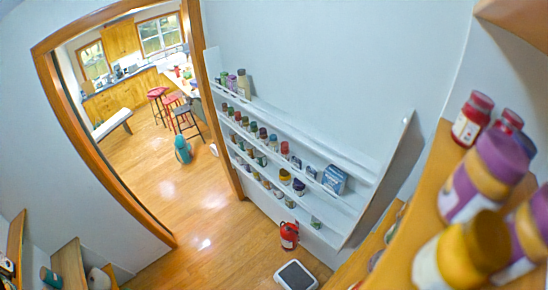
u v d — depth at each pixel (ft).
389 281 0.480
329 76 2.023
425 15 1.045
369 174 1.929
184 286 4.205
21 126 0.945
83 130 2.399
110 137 9.965
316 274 4.843
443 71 1.159
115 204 3.171
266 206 5.990
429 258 0.406
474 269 0.243
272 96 2.933
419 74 1.327
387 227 1.719
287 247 4.900
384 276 0.498
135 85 11.807
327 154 2.176
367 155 2.156
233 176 6.046
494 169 0.387
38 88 1.156
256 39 2.547
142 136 10.030
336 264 4.491
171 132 10.310
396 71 1.469
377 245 1.579
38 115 1.273
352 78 1.833
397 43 1.336
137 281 3.880
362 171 1.965
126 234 3.586
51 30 1.014
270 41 2.377
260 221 6.324
